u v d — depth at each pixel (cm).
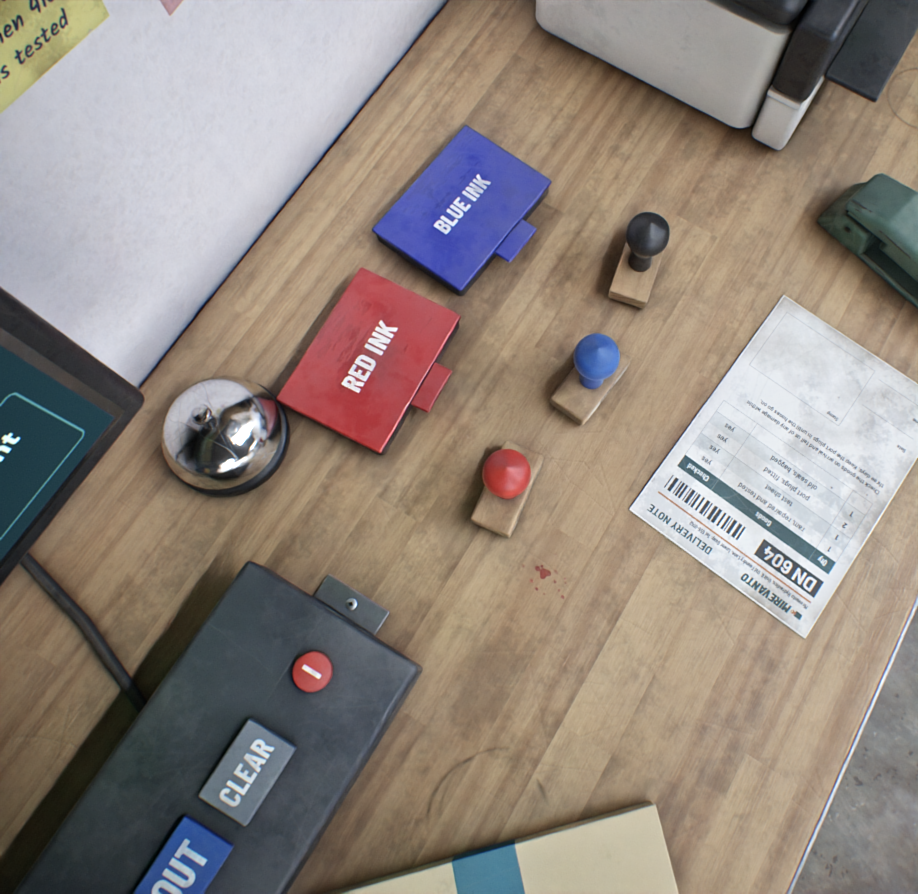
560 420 62.8
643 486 61.5
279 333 64.1
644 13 64.5
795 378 64.3
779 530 60.7
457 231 65.3
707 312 66.0
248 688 52.6
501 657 57.6
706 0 60.3
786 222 68.7
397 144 69.5
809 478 62.0
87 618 56.7
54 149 45.0
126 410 47.8
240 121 57.8
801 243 68.1
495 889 51.6
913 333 66.1
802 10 60.3
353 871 53.3
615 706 56.9
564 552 59.9
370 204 67.7
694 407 63.5
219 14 50.8
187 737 51.5
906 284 66.6
